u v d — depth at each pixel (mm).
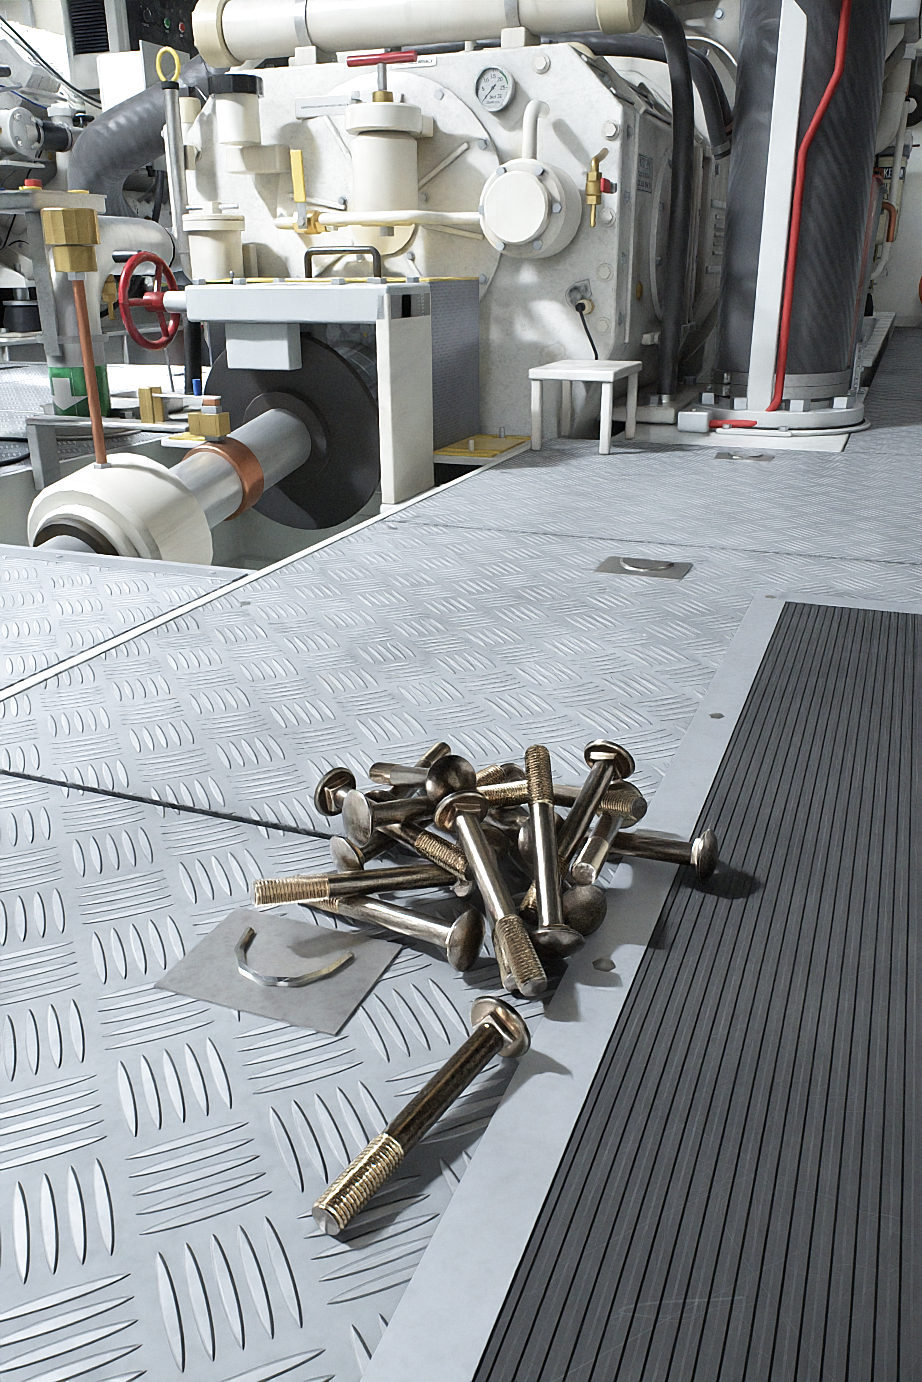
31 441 1509
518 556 1045
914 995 413
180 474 1341
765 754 616
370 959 437
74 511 1183
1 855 520
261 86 1713
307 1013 406
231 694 714
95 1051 389
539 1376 273
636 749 627
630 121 1655
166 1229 317
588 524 1171
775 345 1739
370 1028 400
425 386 1513
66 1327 288
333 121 1757
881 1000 410
